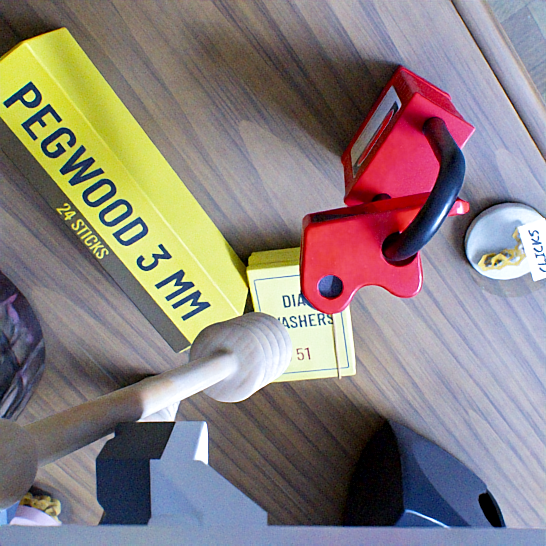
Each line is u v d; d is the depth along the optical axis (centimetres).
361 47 21.7
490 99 22.2
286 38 21.7
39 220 25.4
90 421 10.2
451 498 25.7
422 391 28.0
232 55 22.1
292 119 23.0
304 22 21.4
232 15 21.5
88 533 6.0
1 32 22.2
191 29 21.8
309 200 24.3
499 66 21.8
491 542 5.8
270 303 24.7
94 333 27.7
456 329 26.5
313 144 23.3
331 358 25.7
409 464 25.2
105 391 29.1
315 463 30.3
